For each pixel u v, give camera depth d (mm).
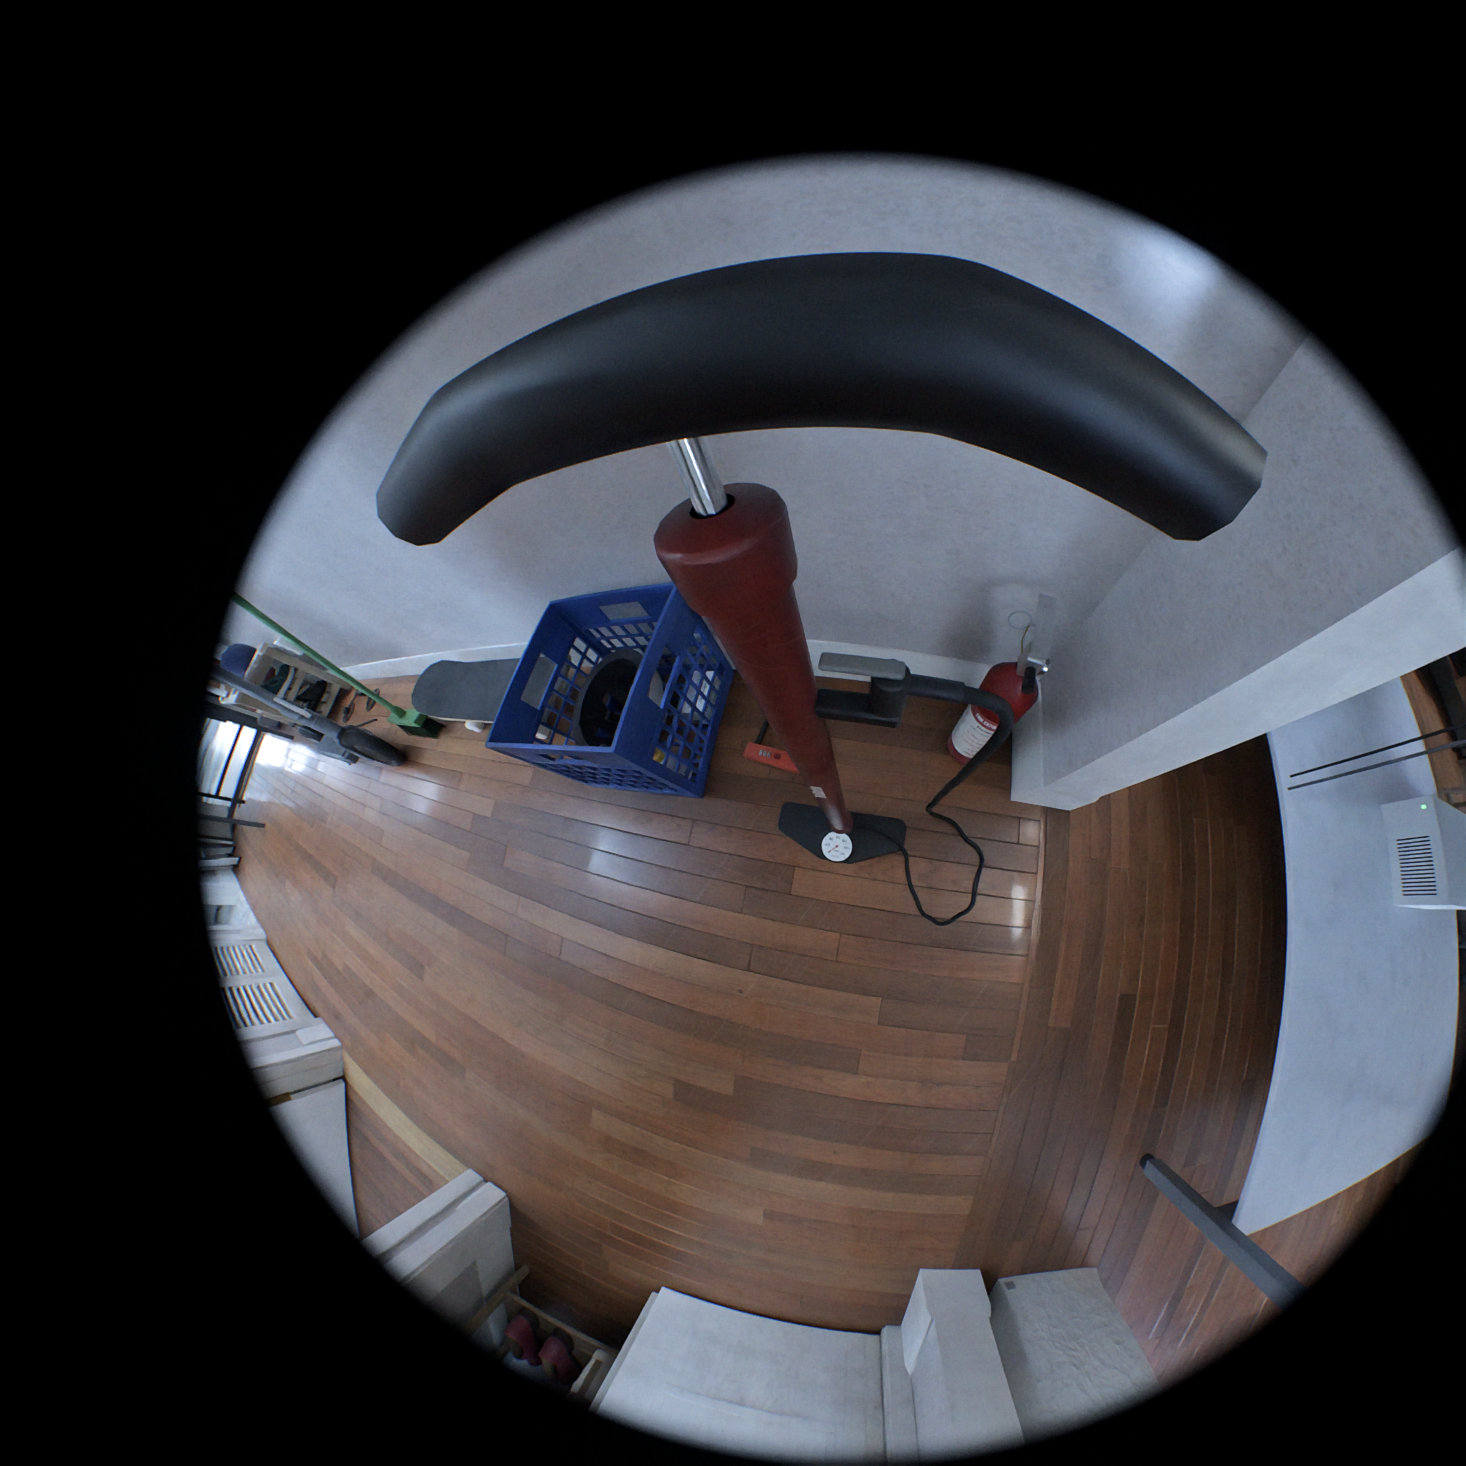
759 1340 319
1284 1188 233
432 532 54
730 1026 561
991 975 574
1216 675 208
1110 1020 541
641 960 589
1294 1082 286
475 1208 351
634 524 361
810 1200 470
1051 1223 433
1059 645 496
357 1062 477
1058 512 284
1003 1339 278
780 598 96
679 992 576
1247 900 578
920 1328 313
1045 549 336
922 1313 332
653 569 450
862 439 251
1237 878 592
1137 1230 403
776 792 662
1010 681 406
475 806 674
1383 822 380
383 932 589
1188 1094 483
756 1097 527
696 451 52
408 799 689
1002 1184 467
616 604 534
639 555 419
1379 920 333
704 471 57
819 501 330
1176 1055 509
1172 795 643
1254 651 169
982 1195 463
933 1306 334
